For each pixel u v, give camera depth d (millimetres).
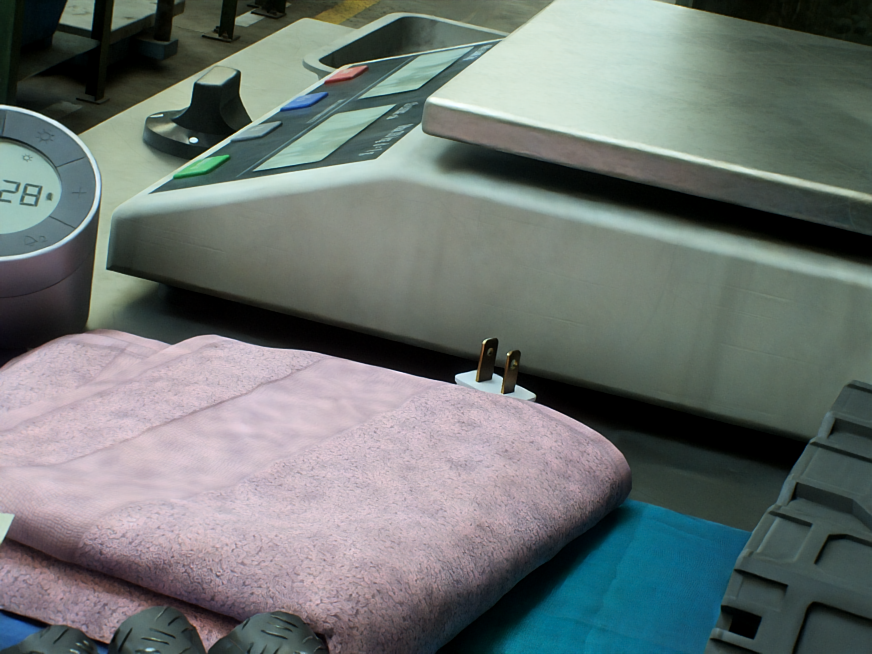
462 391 737
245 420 682
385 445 682
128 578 592
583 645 643
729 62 955
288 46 1329
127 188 1001
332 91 1035
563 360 811
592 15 1006
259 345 838
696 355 797
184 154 1061
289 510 621
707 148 798
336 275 825
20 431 663
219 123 1068
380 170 809
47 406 684
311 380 723
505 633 643
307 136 909
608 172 795
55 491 603
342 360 746
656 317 796
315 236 822
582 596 675
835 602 520
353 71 1077
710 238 785
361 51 1276
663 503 757
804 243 796
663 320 796
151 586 590
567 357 810
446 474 666
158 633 526
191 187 846
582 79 874
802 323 783
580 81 870
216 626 587
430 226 808
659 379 804
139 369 723
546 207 796
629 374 806
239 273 835
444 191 803
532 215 797
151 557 585
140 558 586
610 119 817
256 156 888
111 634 589
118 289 871
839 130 863
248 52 1297
